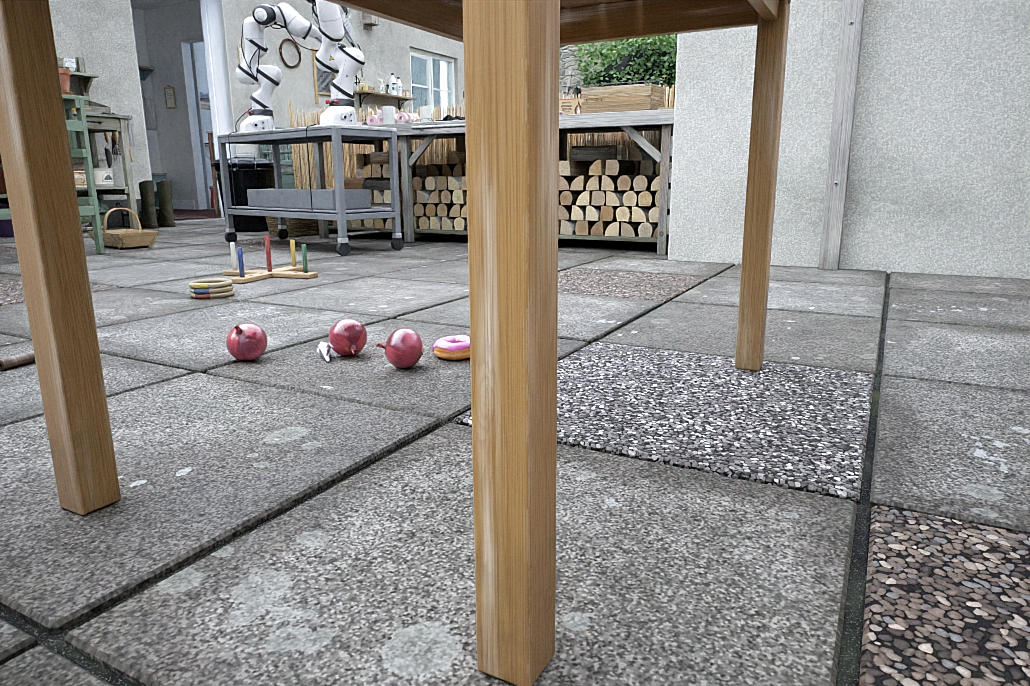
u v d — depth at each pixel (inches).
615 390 48.76
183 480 34.59
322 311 78.51
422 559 27.41
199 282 89.76
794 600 24.62
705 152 119.45
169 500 32.44
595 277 104.24
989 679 20.63
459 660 21.66
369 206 145.12
